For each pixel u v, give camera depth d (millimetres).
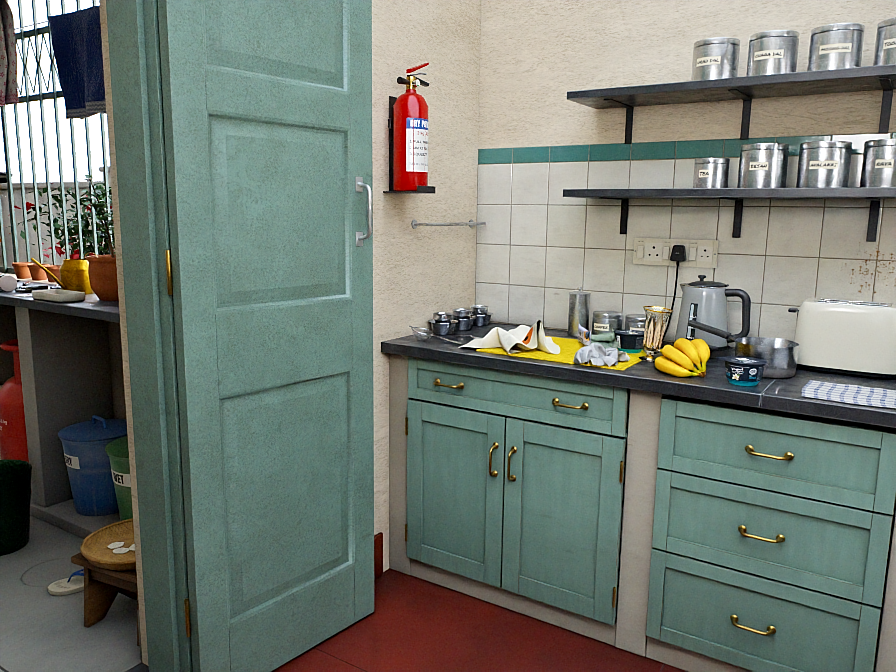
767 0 2157
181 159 1587
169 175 1594
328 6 1850
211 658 1809
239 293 1749
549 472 2137
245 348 1776
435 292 2620
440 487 2368
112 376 3086
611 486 2025
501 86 2671
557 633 2178
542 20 2550
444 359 2249
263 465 1866
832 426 1699
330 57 1875
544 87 2580
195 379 1679
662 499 1952
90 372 3010
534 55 2584
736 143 2255
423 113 2233
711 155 2300
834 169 1961
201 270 1657
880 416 1618
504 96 2670
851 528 1714
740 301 2314
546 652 2083
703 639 1950
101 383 3056
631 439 1996
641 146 2417
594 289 2578
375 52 2208
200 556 1748
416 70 2388
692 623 1962
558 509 2137
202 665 1790
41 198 8659
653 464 1971
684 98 2223
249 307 1775
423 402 2350
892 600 1696
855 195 1884
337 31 1887
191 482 1704
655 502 1964
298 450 1951
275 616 1955
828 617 1769
